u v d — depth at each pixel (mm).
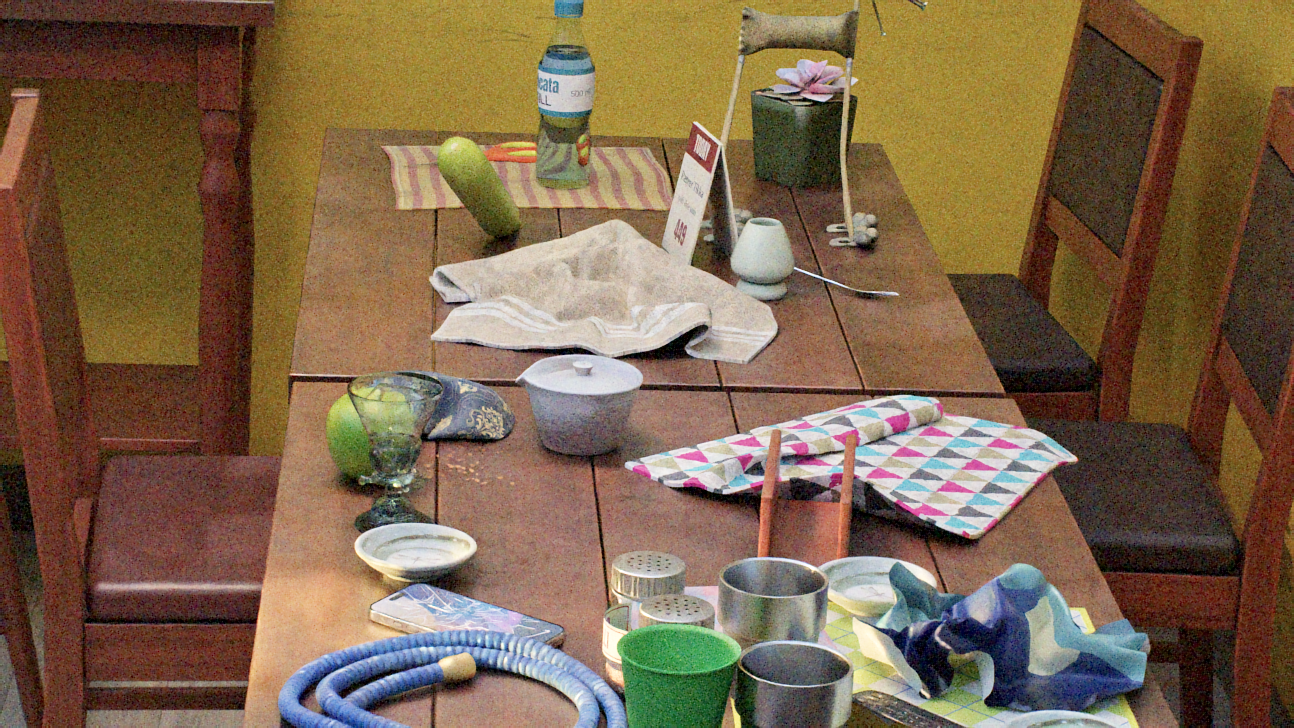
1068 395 4314
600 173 3900
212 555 3507
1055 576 2721
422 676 2435
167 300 4742
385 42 4648
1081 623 2619
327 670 2452
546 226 3672
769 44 3594
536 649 2479
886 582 2659
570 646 2536
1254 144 4392
